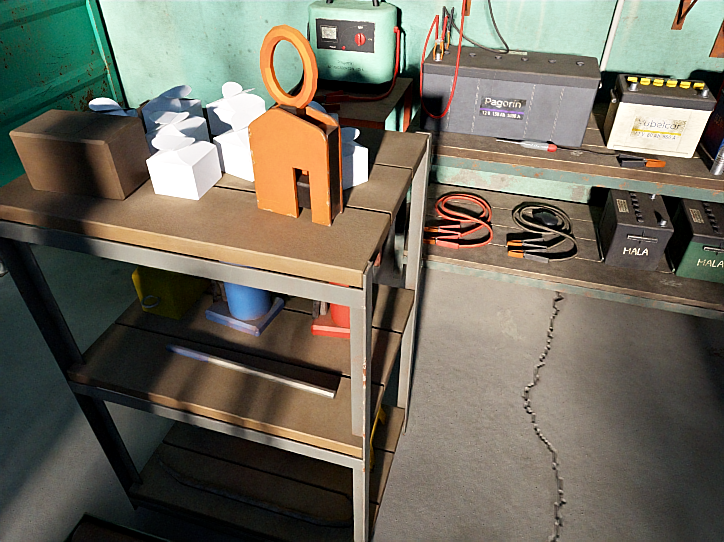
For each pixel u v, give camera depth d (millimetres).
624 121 1526
